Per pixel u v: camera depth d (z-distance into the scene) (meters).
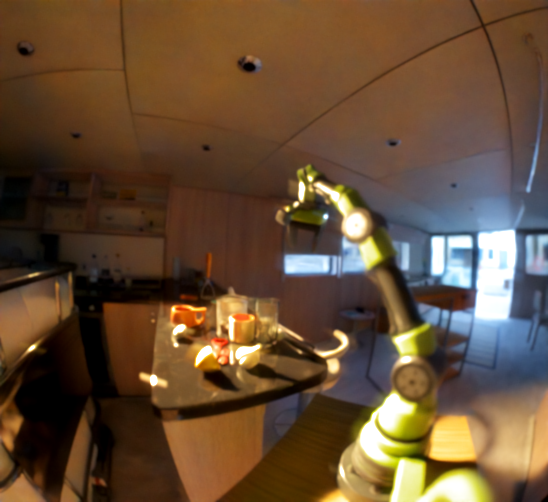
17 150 0.645
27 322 0.333
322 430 0.383
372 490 0.162
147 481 0.517
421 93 0.528
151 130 0.900
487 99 0.391
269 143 1.107
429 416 0.176
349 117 0.793
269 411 1.339
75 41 0.251
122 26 0.283
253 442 0.387
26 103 0.364
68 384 0.459
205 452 0.328
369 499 0.146
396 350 2.275
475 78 0.338
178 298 1.114
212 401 0.325
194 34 0.386
